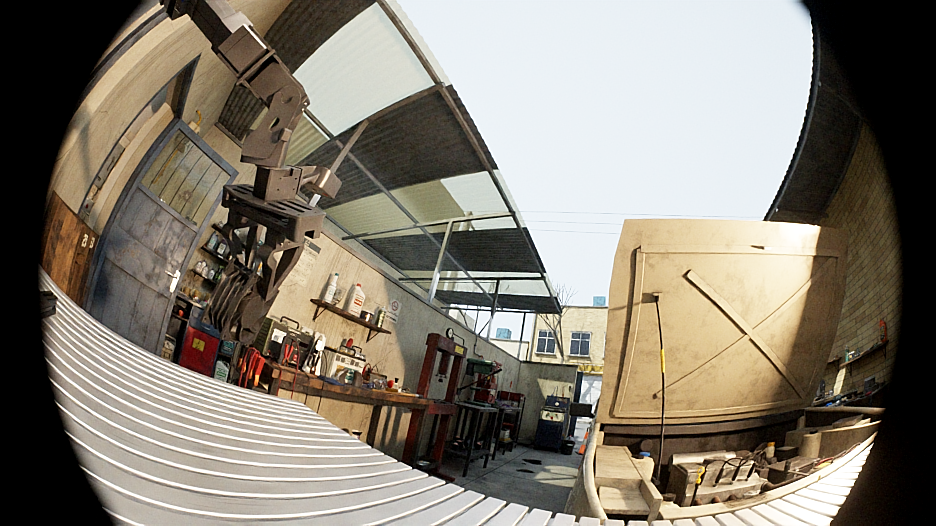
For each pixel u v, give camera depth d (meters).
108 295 0.540
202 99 1.086
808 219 1.310
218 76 1.036
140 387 0.148
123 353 0.165
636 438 1.105
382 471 0.369
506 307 6.539
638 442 1.089
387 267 5.484
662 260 0.894
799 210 1.257
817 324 0.481
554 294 5.050
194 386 0.309
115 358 0.130
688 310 0.885
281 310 1.416
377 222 4.060
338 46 1.396
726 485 0.463
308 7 0.992
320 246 1.687
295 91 0.168
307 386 1.052
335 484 0.262
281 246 0.218
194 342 1.796
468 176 2.691
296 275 1.519
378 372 2.002
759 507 0.113
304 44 1.327
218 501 0.102
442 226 3.768
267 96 0.157
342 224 4.415
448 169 2.651
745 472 0.460
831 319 0.403
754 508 0.120
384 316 2.095
